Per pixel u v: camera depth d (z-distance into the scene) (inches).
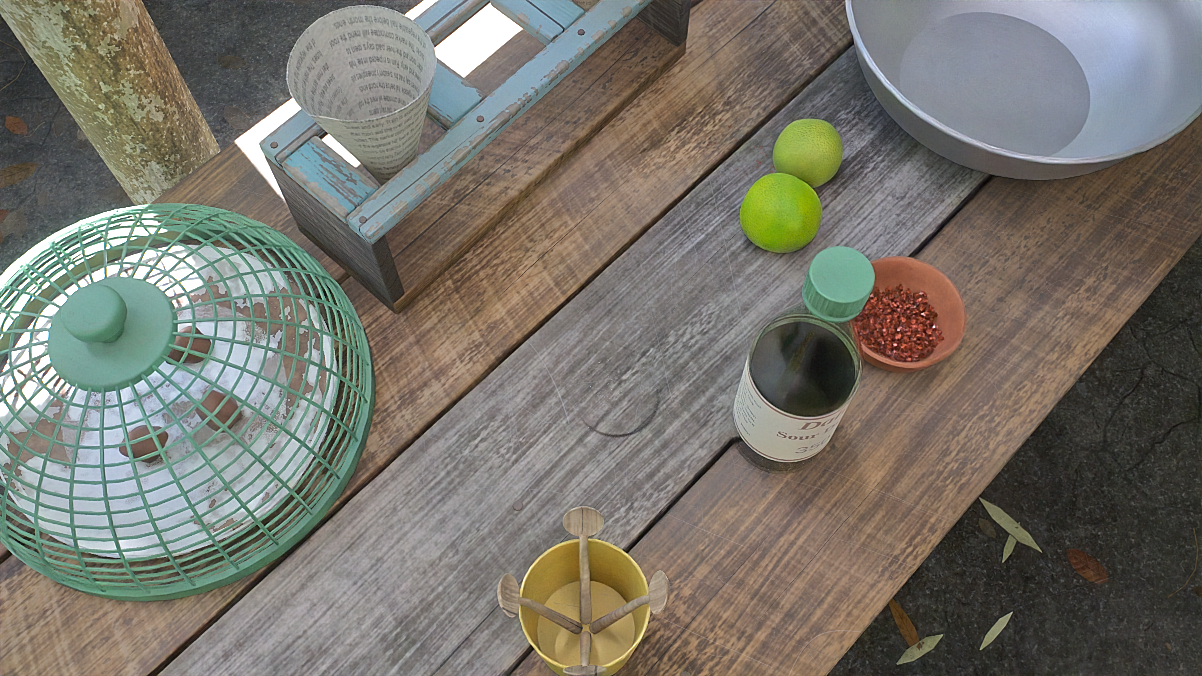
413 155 26.87
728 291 29.33
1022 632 58.90
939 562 60.50
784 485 27.04
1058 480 62.57
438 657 25.22
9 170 71.04
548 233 30.07
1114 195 30.71
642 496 26.89
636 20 32.46
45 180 70.82
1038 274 29.62
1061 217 30.39
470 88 27.08
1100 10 32.14
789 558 26.26
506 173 30.12
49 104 73.40
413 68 25.80
